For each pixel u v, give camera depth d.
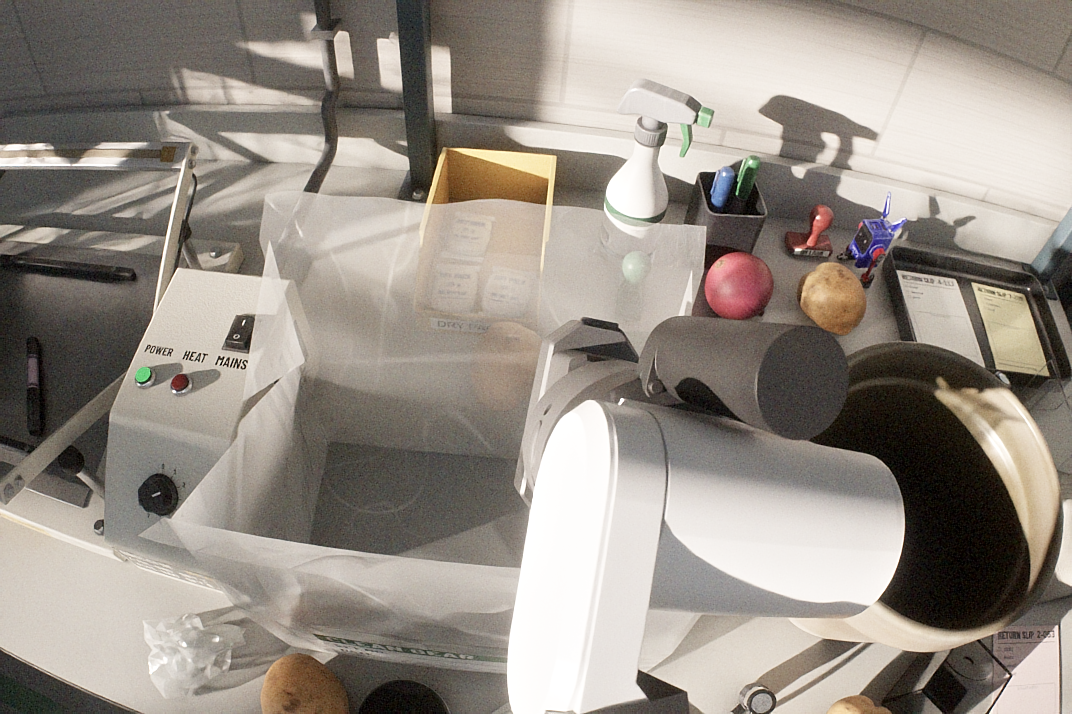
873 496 0.209
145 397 0.513
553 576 0.193
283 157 0.886
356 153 0.874
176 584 0.545
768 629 0.564
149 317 0.688
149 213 0.827
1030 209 0.823
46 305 0.686
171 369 0.532
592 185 0.884
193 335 0.555
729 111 0.790
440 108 0.832
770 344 0.190
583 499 0.186
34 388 0.602
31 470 0.445
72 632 0.495
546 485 0.224
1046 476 0.440
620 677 0.170
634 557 0.180
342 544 0.590
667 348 0.258
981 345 0.777
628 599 0.176
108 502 0.492
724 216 0.745
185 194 0.658
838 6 0.651
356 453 0.647
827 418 0.196
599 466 0.188
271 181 0.871
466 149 0.797
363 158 0.880
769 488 0.198
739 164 0.827
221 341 0.553
